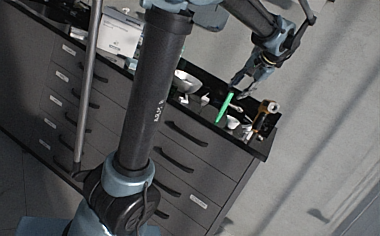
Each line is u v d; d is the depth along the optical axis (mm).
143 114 454
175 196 1236
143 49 408
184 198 1248
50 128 1501
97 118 1352
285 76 1436
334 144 1411
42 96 1473
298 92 1427
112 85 1274
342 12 1278
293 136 1483
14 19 1434
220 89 1566
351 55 1300
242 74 982
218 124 1119
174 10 418
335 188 1454
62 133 1472
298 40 707
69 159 1493
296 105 1444
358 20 1260
